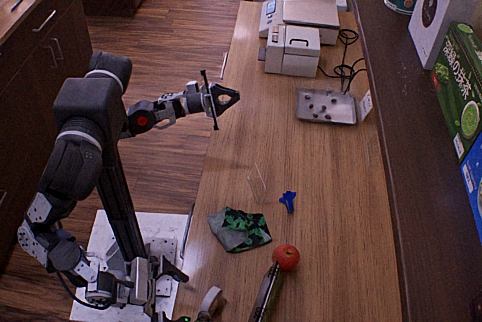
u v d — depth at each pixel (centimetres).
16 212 190.1
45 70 203.2
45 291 180.4
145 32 325.3
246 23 175.3
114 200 106.3
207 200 113.3
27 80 187.3
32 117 196.7
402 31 79.1
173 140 245.8
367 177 119.9
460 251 46.2
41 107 204.4
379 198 114.9
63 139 78.5
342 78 151.1
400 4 83.1
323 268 100.3
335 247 104.3
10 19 169.6
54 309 174.9
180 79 284.6
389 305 93.8
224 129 131.5
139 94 273.3
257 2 188.7
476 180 49.9
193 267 99.9
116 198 107.1
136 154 237.8
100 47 310.8
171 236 148.6
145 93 274.0
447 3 60.7
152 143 243.8
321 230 107.6
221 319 91.4
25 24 177.5
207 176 118.8
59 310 174.8
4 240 180.8
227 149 125.9
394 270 100.0
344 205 113.1
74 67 236.7
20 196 192.8
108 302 76.4
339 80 150.2
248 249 103.6
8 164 179.6
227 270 99.6
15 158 185.2
